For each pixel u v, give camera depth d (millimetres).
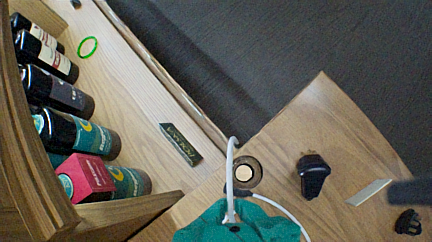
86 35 626
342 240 275
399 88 1130
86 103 520
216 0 1474
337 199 294
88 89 575
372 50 1216
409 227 225
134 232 339
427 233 236
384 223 266
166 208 350
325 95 333
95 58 595
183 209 329
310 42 1297
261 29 1368
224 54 1367
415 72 1126
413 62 1142
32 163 129
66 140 343
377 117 1124
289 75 1272
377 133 304
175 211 330
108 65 580
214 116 1289
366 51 1222
